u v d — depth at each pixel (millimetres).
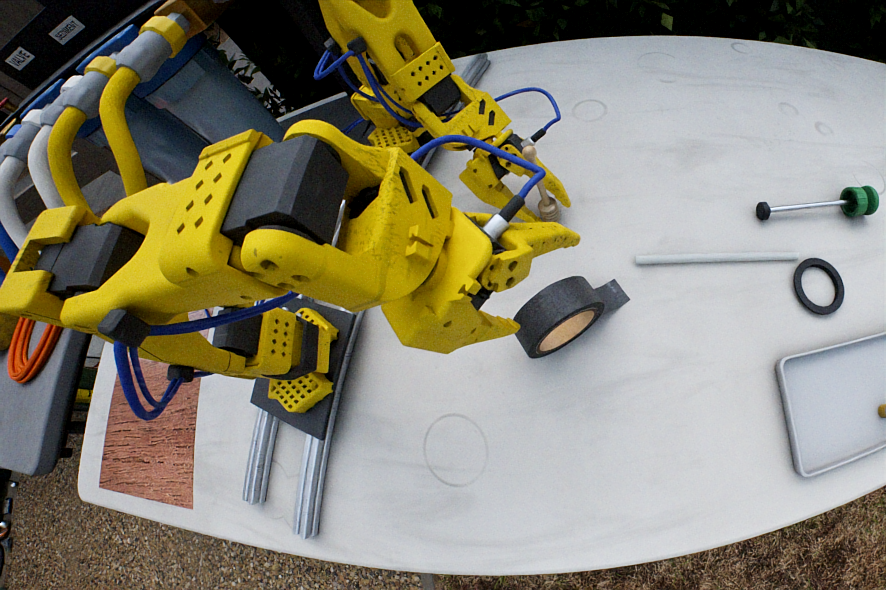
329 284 75
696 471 272
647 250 341
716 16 657
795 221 366
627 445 277
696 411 290
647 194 365
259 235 55
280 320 177
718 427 286
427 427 268
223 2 140
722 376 302
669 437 281
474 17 506
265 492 215
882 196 395
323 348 223
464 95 250
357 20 153
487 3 483
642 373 299
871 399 297
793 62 491
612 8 615
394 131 333
